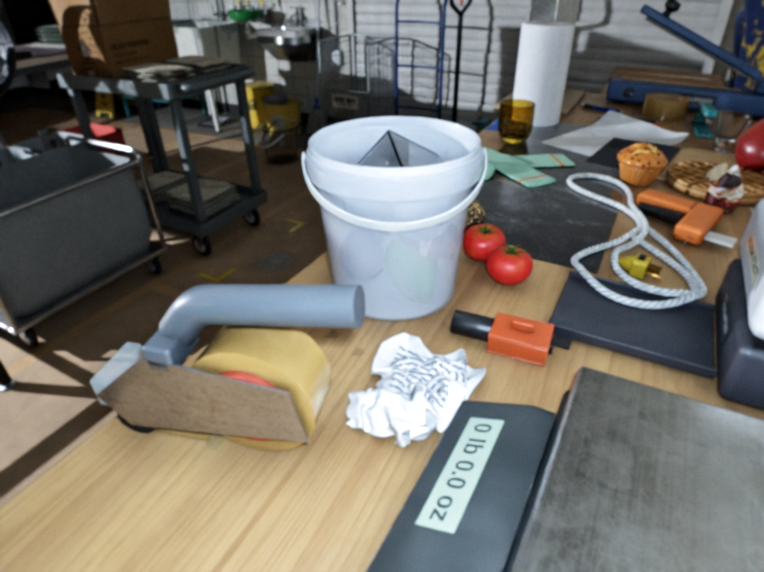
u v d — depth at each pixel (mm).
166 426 429
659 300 592
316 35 4005
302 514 380
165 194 2713
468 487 354
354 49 3925
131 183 2119
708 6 2740
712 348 517
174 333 382
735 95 1284
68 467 417
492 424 404
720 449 347
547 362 518
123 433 448
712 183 880
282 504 387
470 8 3371
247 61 4559
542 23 1183
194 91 2027
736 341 446
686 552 286
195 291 369
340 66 4038
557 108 1231
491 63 3483
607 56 3116
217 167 3662
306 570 344
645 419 372
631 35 2997
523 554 289
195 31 3940
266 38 3930
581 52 3177
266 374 374
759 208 501
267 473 411
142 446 435
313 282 655
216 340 393
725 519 302
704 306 574
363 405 452
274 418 390
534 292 627
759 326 413
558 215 811
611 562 283
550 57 1151
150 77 2104
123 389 412
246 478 407
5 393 1741
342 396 483
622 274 615
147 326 2061
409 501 362
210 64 2244
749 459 339
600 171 976
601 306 584
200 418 411
